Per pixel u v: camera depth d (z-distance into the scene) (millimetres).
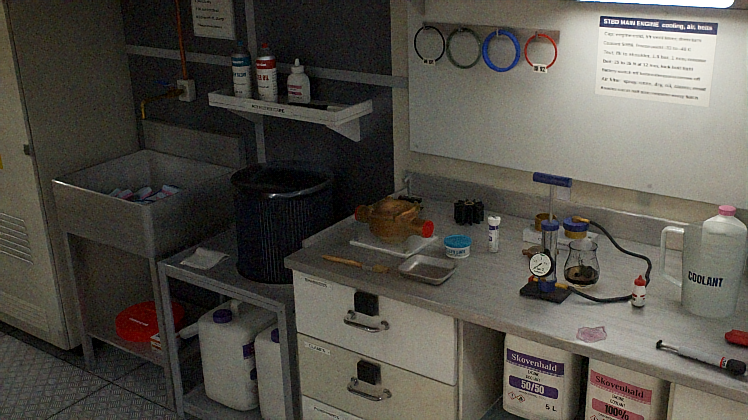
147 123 3414
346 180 2932
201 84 3213
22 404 3199
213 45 3110
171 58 3263
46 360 3497
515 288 2105
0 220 3411
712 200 2192
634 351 1808
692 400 1757
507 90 2443
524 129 2449
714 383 1689
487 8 2399
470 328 2120
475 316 1992
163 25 3236
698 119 2149
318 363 2411
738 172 2131
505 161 2520
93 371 3405
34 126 3133
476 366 2192
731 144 2120
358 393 2280
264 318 3001
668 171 2237
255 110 2804
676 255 2260
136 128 3522
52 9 3105
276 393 2869
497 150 2524
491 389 2299
